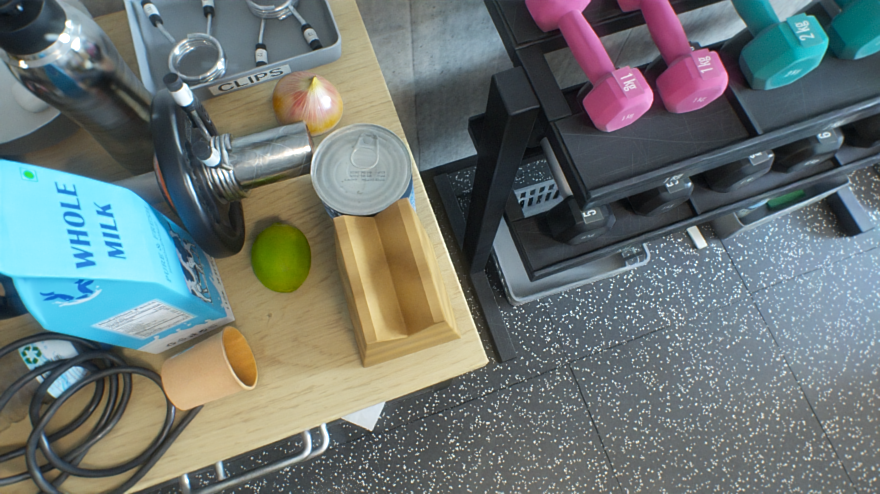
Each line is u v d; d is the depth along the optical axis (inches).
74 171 23.21
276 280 19.89
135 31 24.23
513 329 52.52
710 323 52.84
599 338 52.30
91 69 16.17
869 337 52.51
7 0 13.77
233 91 24.31
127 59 25.07
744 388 50.88
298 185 23.07
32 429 19.85
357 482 48.04
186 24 25.59
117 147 19.59
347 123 24.06
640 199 34.58
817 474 48.51
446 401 50.31
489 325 50.67
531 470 48.45
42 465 19.01
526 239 36.45
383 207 18.13
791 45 22.01
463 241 49.07
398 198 18.11
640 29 44.45
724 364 51.58
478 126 39.22
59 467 18.77
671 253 55.13
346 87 24.66
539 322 52.76
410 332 16.56
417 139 48.85
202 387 18.56
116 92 17.49
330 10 24.37
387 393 20.35
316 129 22.39
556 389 50.73
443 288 19.91
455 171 57.84
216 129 21.91
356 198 18.24
